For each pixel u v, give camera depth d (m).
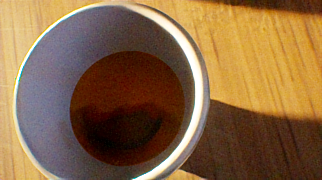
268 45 0.187
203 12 0.197
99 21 0.149
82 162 0.149
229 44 0.190
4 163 0.195
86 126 0.162
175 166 0.126
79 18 0.145
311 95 0.177
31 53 0.143
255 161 0.174
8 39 0.213
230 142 0.178
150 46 0.159
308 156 0.171
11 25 0.215
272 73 0.183
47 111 0.152
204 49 0.192
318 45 0.182
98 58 0.166
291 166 0.171
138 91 0.162
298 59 0.182
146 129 0.158
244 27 0.191
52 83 0.155
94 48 0.161
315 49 0.182
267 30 0.188
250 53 0.187
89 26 0.150
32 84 0.145
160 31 0.144
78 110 0.164
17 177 0.192
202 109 0.128
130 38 0.158
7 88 0.206
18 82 0.141
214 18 0.195
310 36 0.184
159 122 0.157
